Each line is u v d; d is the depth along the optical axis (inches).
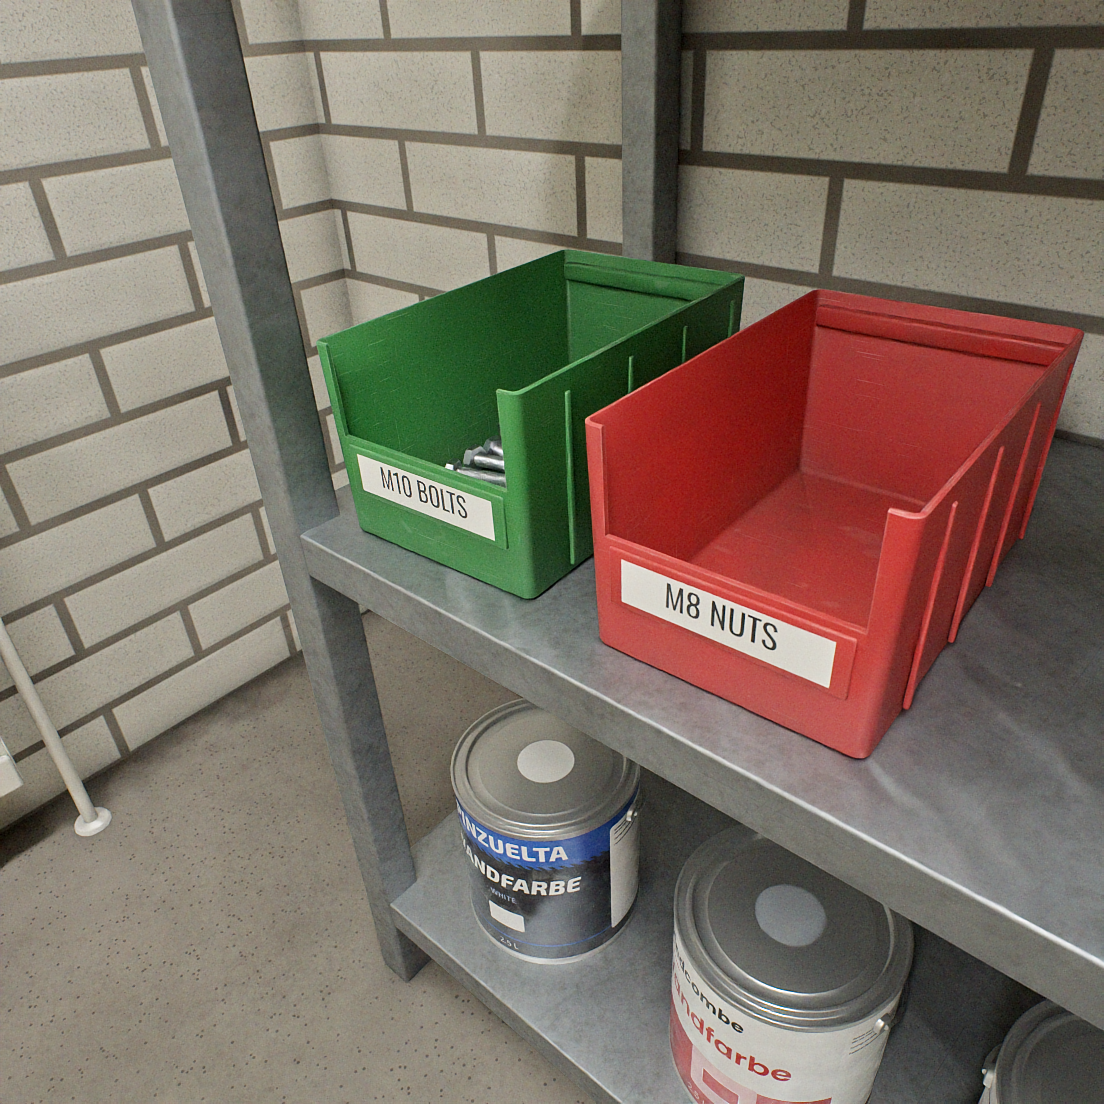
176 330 37.84
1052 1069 18.73
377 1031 30.97
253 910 35.36
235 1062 30.27
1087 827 13.33
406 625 20.14
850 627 13.38
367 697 25.61
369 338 20.30
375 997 32.03
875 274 26.02
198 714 45.38
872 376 20.79
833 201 25.89
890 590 12.59
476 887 27.68
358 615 24.23
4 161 31.10
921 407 20.36
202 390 39.66
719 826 32.06
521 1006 26.67
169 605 41.99
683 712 15.83
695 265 29.95
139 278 35.95
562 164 31.76
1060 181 21.93
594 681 16.66
